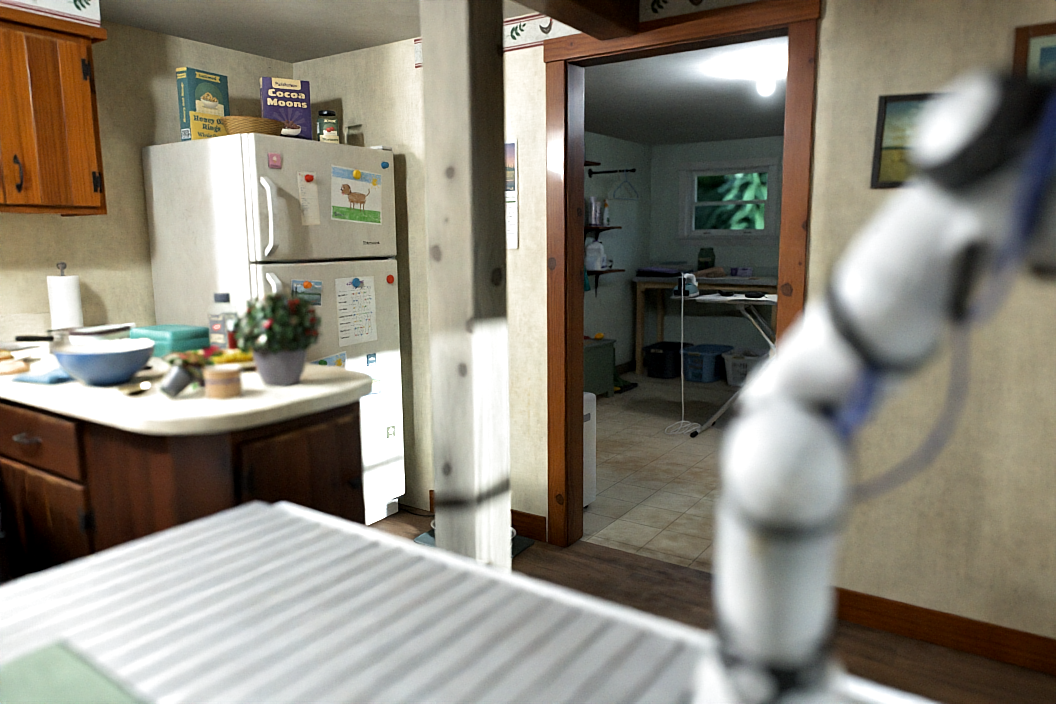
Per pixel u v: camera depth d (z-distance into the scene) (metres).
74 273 2.859
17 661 0.977
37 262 2.749
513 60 2.915
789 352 0.731
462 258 1.928
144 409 1.605
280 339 1.775
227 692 0.908
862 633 2.387
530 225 2.970
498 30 1.928
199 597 1.150
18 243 2.693
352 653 0.991
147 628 1.065
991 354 2.145
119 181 2.974
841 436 0.703
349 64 3.407
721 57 3.570
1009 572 2.191
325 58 3.488
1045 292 2.054
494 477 2.066
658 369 6.682
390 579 1.205
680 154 6.927
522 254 3.009
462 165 1.889
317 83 3.539
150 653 0.995
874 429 2.348
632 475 3.984
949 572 2.281
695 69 3.823
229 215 2.739
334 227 2.948
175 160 2.884
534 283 2.995
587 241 6.182
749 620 0.725
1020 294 2.087
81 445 1.781
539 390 3.049
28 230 2.716
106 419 1.624
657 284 6.628
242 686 0.920
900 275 0.644
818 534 0.636
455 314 1.965
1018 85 0.524
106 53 2.896
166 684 0.925
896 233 0.654
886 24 2.185
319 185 2.870
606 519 3.367
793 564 0.686
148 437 1.618
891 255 0.651
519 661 0.984
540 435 3.076
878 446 2.348
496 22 1.918
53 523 1.896
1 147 2.345
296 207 2.788
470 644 1.011
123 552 1.318
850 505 2.419
